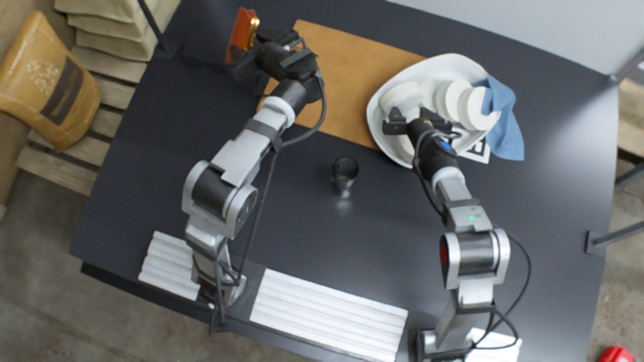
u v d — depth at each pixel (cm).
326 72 122.3
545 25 115.7
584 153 116.2
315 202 112.8
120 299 180.4
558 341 102.3
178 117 119.3
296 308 102.4
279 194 113.4
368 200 112.8
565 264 107.8
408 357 97.9
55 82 162.9
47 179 195.3
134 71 200.2
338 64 123.0
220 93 121.2
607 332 174.3
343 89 120.8
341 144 116.9
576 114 119.5
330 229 110.9
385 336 99.9
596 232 108.8
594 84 122.4
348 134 117.2
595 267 107.3
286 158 115.9
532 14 113.9
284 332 104.1
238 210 65.2
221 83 122.0
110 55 203.1
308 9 128.7
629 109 171.2
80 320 177.4
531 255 108.6
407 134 97.7
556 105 120.2
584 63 123.4
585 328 103.0
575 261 107.9
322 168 115.2
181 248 106.3
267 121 72.3
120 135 118.1
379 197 113.0
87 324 177.0
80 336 175.5
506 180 114.1
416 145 89.2
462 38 126.0
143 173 115.0
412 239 110.1
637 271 181.6
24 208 191.3
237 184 65.8
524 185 113.7
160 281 103.3
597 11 102.5
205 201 66.7
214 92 121.3
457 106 109.2
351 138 116.9
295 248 109.6
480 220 68.1
